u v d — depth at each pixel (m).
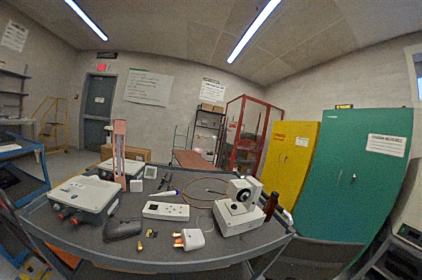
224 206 0.313
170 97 2.291
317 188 0.879
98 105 1.908
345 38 0.615
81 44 1.201
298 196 1.164
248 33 1.175
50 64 0.802
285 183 1.392
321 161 0.904
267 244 0.201
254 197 0.282
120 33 1.236
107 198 0.199
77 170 1.164
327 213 0.689
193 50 1.857
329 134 0.853
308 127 1.175
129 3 0.714
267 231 0.265
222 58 2.011
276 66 1.816
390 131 0.302
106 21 0.889
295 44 1.124
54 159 1.043
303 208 0.966
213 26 1.204
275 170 1.647
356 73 0.721
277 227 0.280
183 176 0.563
